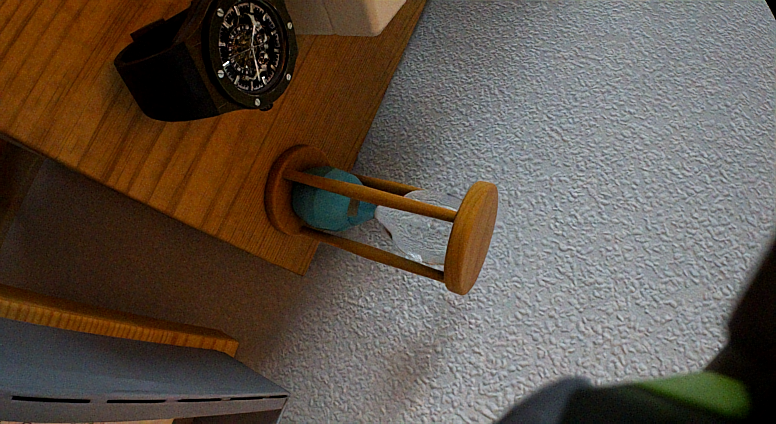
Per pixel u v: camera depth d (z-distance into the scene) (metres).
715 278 0.209
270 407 0.213
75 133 0.133
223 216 0.208
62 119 0.128
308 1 0.164
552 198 0.262
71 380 0.122
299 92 0.234
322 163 0.257
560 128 0.277
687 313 0.209
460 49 0.334
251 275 0.331
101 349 0.162
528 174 0.274
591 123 0.269
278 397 0.217
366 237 0.304
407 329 0.267
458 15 0.349
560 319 0.235
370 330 0.276
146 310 0.363
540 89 0.293
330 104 0.263
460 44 0.336
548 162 0.271
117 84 0.142
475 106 0.309
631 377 0.209
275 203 0.228
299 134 0.244
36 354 0.125
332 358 0.279
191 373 0.188
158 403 0.144
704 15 0.263
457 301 0.261
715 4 0.262
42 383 0.109
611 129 0.263
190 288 0.351
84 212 0.462
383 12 0.162
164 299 0.359
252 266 0.334
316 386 0.276
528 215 0.264
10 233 0.530
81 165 0.138
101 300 0.393
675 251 0.222
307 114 0.245
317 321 0.294
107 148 0.146
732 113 0.234
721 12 0.258
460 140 0.303
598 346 0.222
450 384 0.245
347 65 0.268
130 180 0.158
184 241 0.375
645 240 0.231
